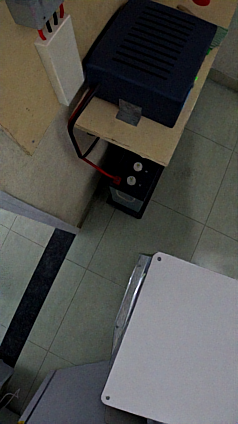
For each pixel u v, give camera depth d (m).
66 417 0.872
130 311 0.662
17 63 0.369
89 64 0.535
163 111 0.584
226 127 1.632
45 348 1.402
